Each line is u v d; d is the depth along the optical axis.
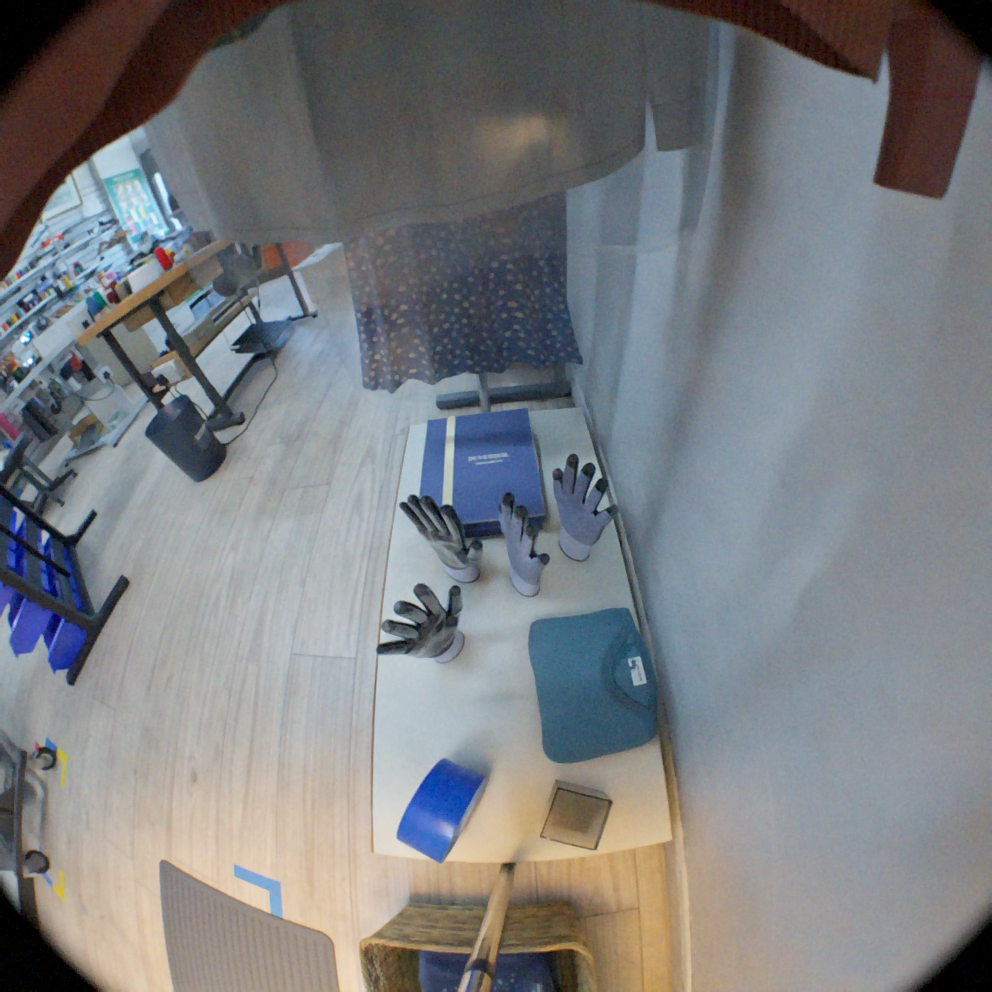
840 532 0.173
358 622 0.739
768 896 0.146
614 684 0.478
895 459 0.125
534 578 0.516
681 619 0.450
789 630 0.224
